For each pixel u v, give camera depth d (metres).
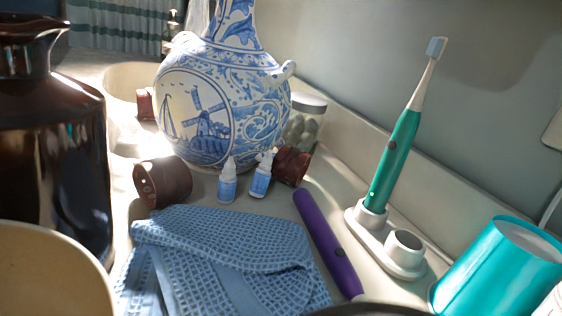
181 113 0.361
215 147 0.378
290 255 0.256
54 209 0.196
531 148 0.316
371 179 0.501
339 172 0.530
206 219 0.310
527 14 0.317
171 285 0.239
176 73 0.364
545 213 0.287
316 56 0.680
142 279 0.254
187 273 0.251
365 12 0.536
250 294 0.244
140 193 0.364
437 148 0.413
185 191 0.348
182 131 0.372
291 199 0.425
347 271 0.294
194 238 0.270
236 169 0.443
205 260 0.266
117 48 1.572
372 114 0.524
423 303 0.305
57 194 0.193
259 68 0.383
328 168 0.535
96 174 0.218
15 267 0.162
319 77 0.671
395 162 0.347
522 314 0.242
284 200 0.419
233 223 0.306
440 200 0.388
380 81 0.506
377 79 0.512
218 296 0.237
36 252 0.159
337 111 0.581
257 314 0.225
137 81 0.934
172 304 0.226
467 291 0.266
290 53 0.791
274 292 0.248
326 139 0.615
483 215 0.341
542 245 0.259
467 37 0.374
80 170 0.201
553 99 0.299
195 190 0.398
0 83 0.172
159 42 1.614
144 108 0.531
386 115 0.496
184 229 0.283
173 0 1.580
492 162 0.350
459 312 0.270
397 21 0.472
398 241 0.365
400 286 0.319
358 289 0.280
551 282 0.232
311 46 0.698
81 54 0.871
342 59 0.597
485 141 0.357
